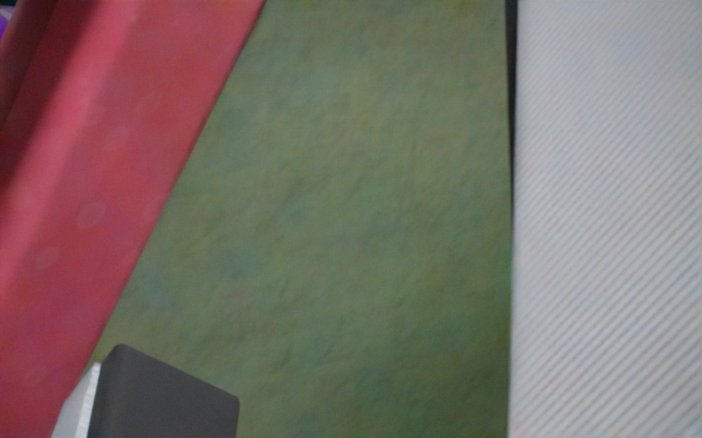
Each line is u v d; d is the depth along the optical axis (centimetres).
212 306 31.5
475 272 37.0
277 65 28.3
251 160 29.5
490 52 32.1
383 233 33.6
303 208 31.4
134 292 29.7
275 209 30.8
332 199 31.8
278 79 28.6
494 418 42.2
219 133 28.5
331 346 35.1
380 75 30.3
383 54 30.0
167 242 29.4
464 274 36.7
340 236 32.7
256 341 33.2
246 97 28.3
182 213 29.2
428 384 38.8
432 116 32.2
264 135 29.3
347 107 30.3
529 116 5.4
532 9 5.8
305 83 29.1
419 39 30.4
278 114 29.2
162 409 8.5
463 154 33.7
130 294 29.7
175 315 30.9
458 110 32.6
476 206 35.3
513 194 5.5
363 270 34.0
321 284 33.4
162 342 31.2
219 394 8.8
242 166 29.4
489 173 34.8
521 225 5.0
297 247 32.0
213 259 30.6
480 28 31.4
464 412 40.9
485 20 31.3
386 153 32.0
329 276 33.4
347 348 35.5
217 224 30.0
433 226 34.7
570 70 5.3
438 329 37.5
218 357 32.7
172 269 30.0
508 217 36.4
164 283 30.1
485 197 35.3
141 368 8.6
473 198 35.0
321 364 35.3
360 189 32.2
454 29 30.9
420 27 30.2
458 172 34.0
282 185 30.5
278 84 28.7
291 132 29.7
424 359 38.0
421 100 31.6
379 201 32.8
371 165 31.9
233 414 8.8
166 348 31.4
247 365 33.5
